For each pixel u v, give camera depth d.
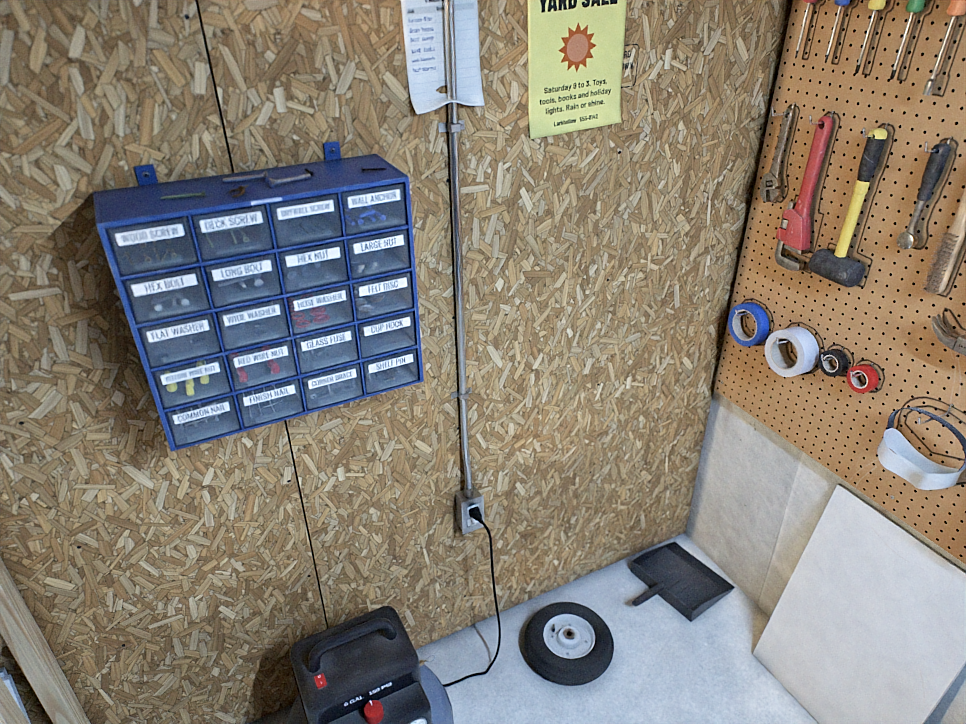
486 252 1.457
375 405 1.515
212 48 1.058
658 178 1.574
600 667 1.890
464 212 1.388
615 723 1.816
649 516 2.218
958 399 1.380
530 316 1.596
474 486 1.778
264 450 1.441
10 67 0.963
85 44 0.987
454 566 1.897
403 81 1.211
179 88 1.063
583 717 1.830
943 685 1.532
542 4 1.257
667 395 1.965
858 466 1.632
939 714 1.641
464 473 1.742
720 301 1.875
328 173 1.146
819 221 1.559
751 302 1.788
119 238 0.977
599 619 1.999
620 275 1.663
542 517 1.971
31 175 1.032
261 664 1.736
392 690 1.534
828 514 1.743
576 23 1.304
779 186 1.610
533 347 1.646
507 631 2.055
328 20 1.112
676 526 2.321
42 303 1.120
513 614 2.106
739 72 1.536
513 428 1.746
